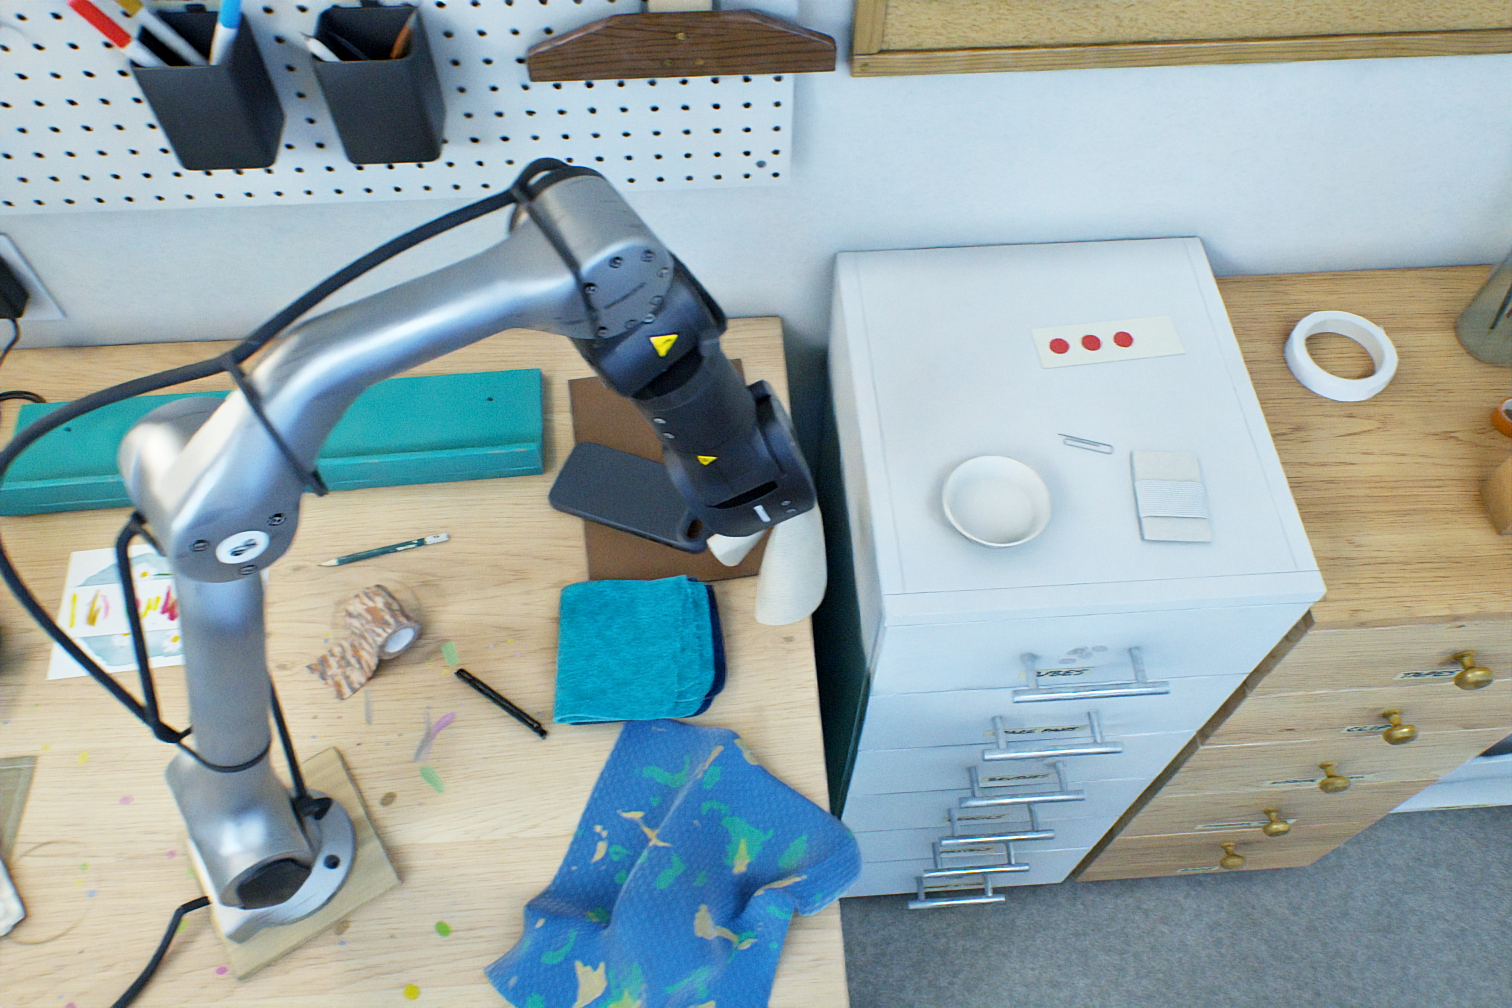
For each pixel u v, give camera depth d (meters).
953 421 1.051
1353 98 1.042
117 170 0.986
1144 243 1.169
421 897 0.915
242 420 0.540
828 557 1.386
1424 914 1.784
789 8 0.899
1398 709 1.217
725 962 0.877
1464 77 1.030
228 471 0.541
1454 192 1.150
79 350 1.195
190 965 0.886
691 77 0.946
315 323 0.553
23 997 0.873
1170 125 1.053
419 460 1.081
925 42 0.945
